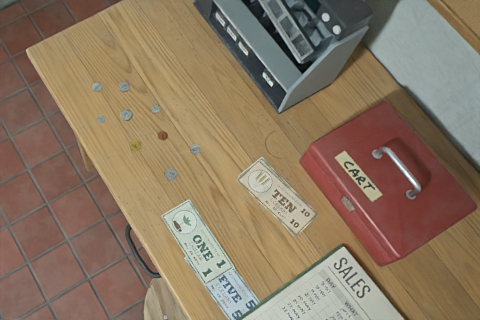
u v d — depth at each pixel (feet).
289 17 3.131
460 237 3.093
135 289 5.469
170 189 3.257
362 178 2.949
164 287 3.949
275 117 3.409
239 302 2.999
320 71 3.081
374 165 2.975
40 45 3.665
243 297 3.008
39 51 3.648
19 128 6.177
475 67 2.884
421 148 3.003
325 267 3.016
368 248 3.038
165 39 3.650
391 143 3.020
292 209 3.178
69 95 3.517
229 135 3.375
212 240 3.126
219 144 3.354
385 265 2.998
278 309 2.942
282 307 2.945
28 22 6.710
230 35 3.455
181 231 3.156
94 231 5.704
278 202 3.198
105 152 3.360
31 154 6.054
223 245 3.122
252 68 3.500
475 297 2.969
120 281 5.504
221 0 3.425
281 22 3.268
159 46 3.631
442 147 3.298
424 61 3.199
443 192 2.906
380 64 3.525
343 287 2.973
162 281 3.966
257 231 3.145
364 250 3.084
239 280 3.043
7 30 6.676
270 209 3.184
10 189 5.909
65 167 5.982
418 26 3.102
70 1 6.806
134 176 3.296
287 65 3.236
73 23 6.682
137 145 3.364
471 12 2.673
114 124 3.429
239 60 3.529
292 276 3.044
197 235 3.142
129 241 3.380
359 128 3.059
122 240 5.659
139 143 3.368
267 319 2.925
